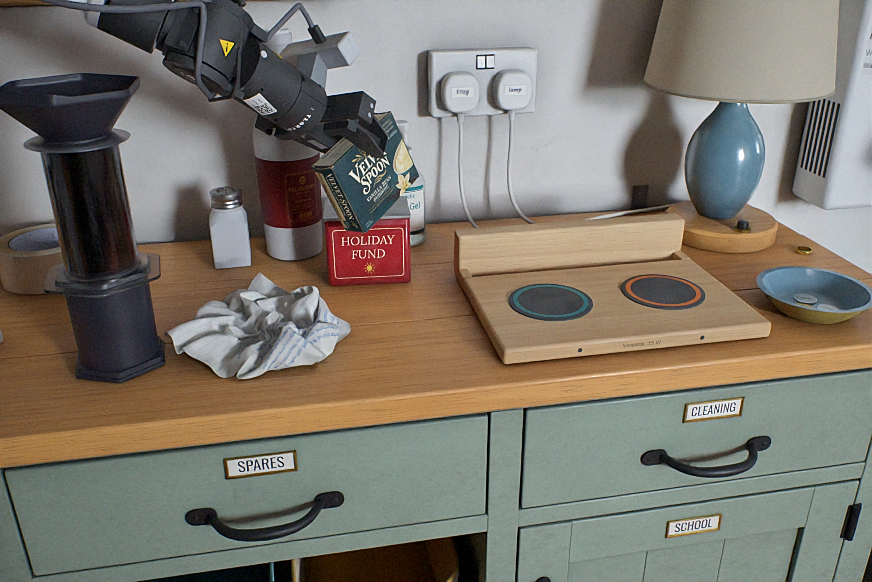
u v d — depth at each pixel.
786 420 0.869
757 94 0.924
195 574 1.097
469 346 0.813
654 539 0.906
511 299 0.864
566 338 0.787
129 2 0.651
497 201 1.177
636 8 1.098
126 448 0.695
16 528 0.736
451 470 0.807
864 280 0.961
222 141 1.062
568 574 0.913
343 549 0.824
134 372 0.758
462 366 0.777
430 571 1.101
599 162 1.183
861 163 1.163
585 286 0.899
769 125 1.214
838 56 1.125
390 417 0.736
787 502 0.924
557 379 0.757
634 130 1.173
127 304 0.734
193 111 1.039
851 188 1.178
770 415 0.861
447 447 0.793
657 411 0.828
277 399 0.724
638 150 1.188
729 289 0.938
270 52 0.731
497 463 0.816
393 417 0.737
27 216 1.053
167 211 1.087
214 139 1.059
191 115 1.041
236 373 0.766
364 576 1.092
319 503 0.779
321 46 0.787
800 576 0.983
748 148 1.023
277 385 0.746
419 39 1.058
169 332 0.778
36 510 0.731
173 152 1.056
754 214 1.102
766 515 0.926
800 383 0.851
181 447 0.736
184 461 0.740
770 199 1.269
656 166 1.205
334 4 1.018
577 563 0.908
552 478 0.838
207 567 0.799
